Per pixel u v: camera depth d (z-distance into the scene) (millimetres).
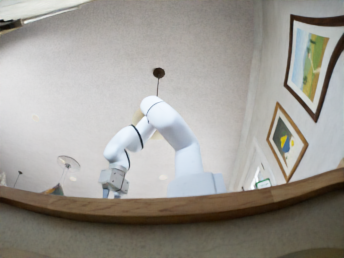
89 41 1670
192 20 1550
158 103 610
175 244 303
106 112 2230
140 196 3457
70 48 1702
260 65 1712
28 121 2320
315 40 763
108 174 666
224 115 2240
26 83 1926
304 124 1082
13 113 2220
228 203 315
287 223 287
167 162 2800
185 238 310
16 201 342
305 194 294
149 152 2665
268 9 1218
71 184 3298
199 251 286
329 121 780
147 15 1525
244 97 2069
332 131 755
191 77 1934
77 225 342
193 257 278
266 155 1783
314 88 895
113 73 1907
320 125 882
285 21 1032
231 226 315
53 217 355
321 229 252
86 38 1647
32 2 439
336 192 301
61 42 1647
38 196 356
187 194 398
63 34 1592
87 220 346
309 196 304
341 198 288
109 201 344
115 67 1864
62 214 341
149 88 2024
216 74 1902
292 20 921
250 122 2195
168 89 2030
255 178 2125
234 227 312
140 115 1294
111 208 332
